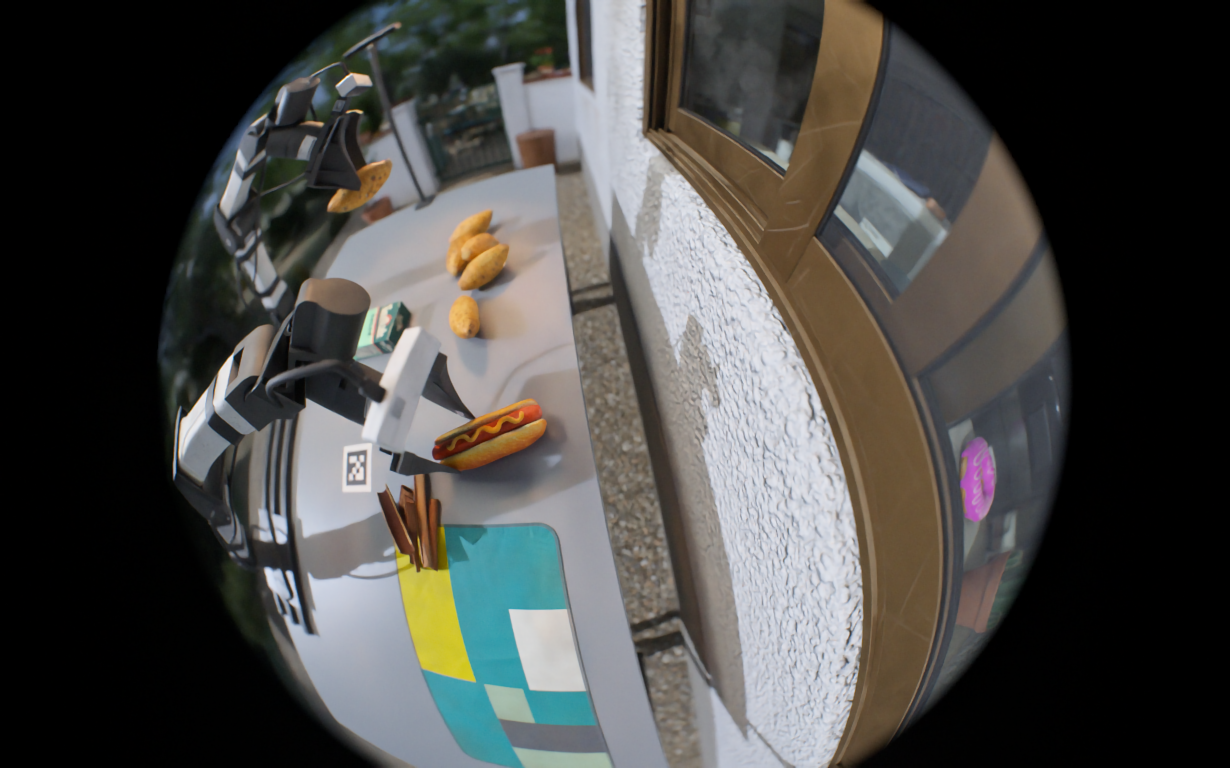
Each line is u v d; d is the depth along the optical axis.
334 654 0.137
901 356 0.107
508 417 0.306
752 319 0.252
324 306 0.128
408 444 0.342
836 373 0.164
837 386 0.167
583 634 0.241
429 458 0.334
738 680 0.276
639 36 0.231
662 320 0.590
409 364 0.164
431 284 0.484
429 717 0.129
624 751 0.135
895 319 0.107
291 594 0.155
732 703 0.274
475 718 0.151
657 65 0.276
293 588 0.166
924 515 0.080
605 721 0.171
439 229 0.581
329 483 0.302
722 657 0.365
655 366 0.738
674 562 0.780
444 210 0.630
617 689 0.201
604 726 0.166
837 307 0.152
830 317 0.161
